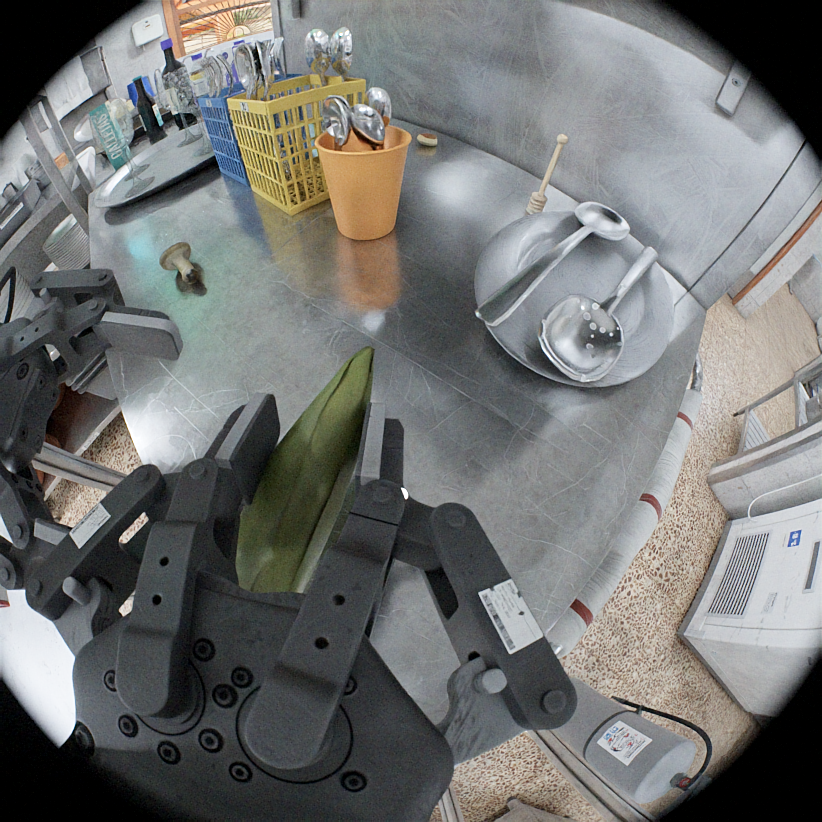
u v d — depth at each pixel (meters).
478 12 0.192
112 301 0.099
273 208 0.303
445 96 0.356
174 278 0.258
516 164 0.382
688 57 0.086
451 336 0.239
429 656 0.154
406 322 0.242
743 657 0.445
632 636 0.830
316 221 0.291
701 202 0.214
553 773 0.587
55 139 0.855
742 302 1.584
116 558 0.056
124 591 0.058
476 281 0.239
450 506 0.077
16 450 0.059
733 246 0.209
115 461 0.996
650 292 0.269
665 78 0.131
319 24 0.316
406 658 0.153
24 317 0.072
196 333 0.232
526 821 0.368
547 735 0.403
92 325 0.092
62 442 0.807
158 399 0.207
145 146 0.480
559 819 0.374
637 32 0.102
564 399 0.224
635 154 0.241
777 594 0.433
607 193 0.312
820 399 0.581
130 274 0.264
